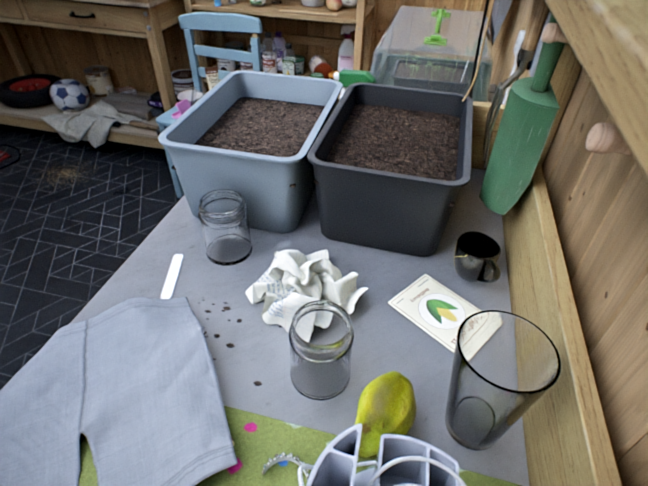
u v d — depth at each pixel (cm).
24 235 216.6
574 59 70.7
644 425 39.1
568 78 72.6
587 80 68.5
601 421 35.8
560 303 45.4
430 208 62.8
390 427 43.4
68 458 45.0
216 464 41.9
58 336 57.2
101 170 263.7
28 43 305.5
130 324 56.4
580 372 39.2
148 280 65.5
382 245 70.5
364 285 65.5
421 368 54.8
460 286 65.8
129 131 258.5
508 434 48.6
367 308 62.1
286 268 59.3
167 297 62.8
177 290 64.1
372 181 62.2
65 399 50.1
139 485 43.1
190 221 76.6
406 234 67.5
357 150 73.0
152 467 44.0
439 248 72.3
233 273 66.9
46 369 52.7
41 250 208.5
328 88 86.9
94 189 248.2
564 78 72.7
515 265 64.1
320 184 65.4
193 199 73.3
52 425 47.8
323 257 67.0
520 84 59.3
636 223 46.4
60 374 52.4
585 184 61.9
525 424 48.5
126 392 48.9
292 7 224.5
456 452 47.0
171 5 227.0
